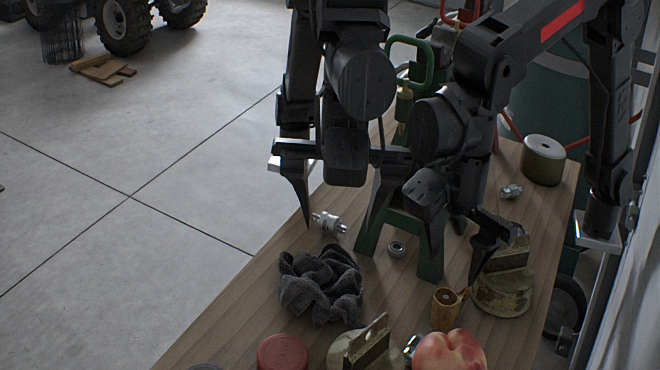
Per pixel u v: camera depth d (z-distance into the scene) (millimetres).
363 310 858
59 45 3392
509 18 703
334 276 895
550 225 1060
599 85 837
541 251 997
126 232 2088
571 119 1600
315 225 1012
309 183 2430
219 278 1937
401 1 4607
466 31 702
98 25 3312
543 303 892
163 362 752
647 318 806
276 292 875
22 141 2541
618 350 1006
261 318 830
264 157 2568
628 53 824
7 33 3621
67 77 3108
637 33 789
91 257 1964
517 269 881
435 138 677
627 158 932
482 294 864
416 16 4313
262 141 2678
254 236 2128
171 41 3601
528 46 698
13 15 3760
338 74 572
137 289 1863
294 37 911
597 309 1435
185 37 3668
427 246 909
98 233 2070
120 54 3301
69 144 2547
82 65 3139
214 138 2671
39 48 3428
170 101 2941
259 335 804
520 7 712
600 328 1370
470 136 700
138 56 3385
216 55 3456
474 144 712
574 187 1172
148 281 1897
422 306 872
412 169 939
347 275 852
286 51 3572
